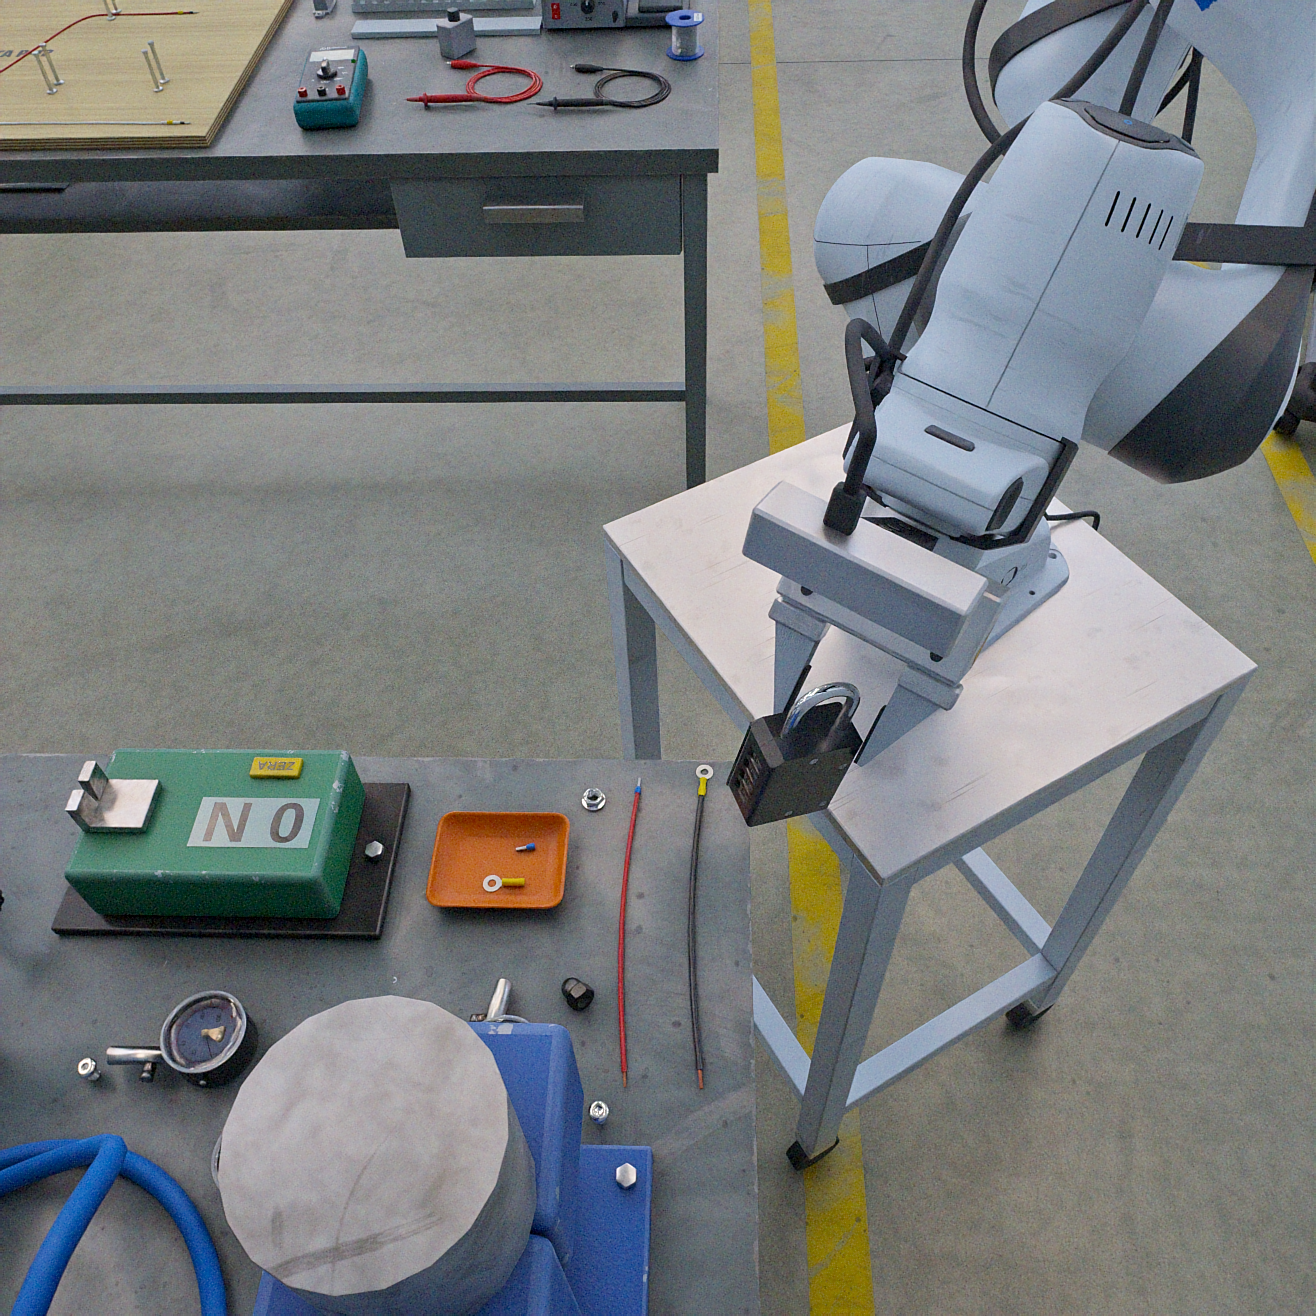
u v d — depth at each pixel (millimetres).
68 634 2158
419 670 2073
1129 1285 1409
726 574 1086
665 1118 727
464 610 2164
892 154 3218
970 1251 1439
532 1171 469
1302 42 535
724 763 898
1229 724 1938
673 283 2842
